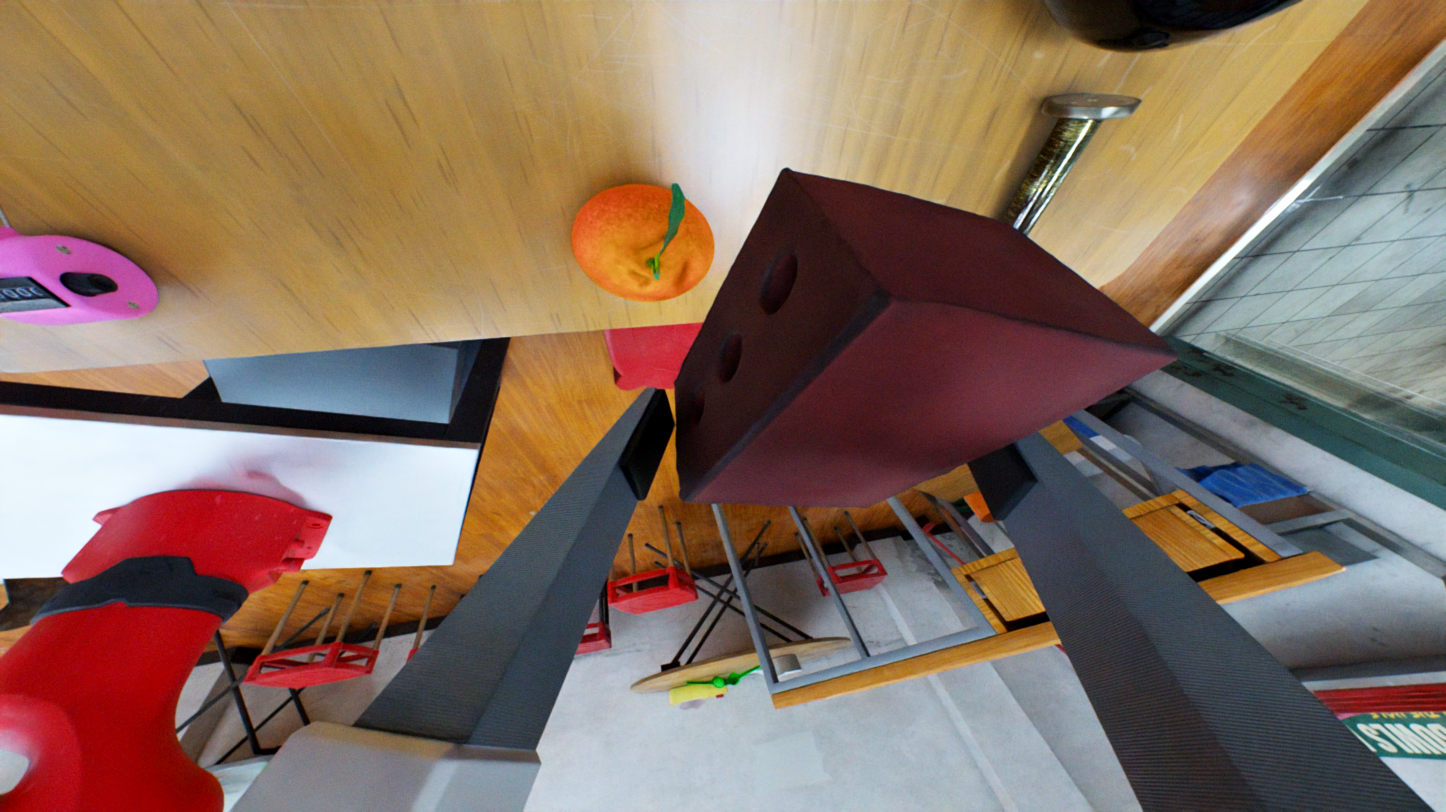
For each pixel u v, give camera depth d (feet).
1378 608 3.840
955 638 2.708
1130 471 3.690
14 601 3.193
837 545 9.544
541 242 0.740
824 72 0.618
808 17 0.566
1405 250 4.796
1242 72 0.731
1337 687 3.521
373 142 0.585
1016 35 0.626
